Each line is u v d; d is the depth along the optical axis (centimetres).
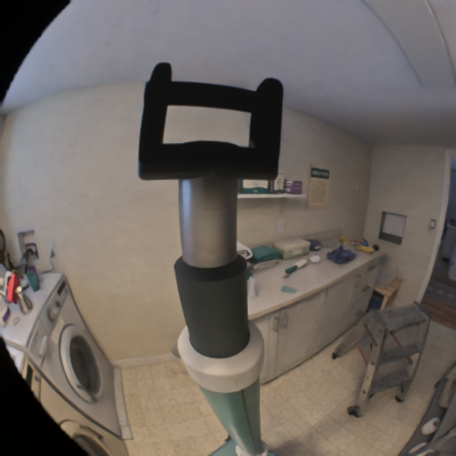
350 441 50.5
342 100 110.6
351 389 97.5
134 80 66.5
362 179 221.7
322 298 113.2
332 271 122.2
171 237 105.4
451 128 93.5
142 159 5.2
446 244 329.0
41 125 29.8
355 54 56.2
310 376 115.7
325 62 68.1
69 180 56.8
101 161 69.1
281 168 144.6
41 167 38.8
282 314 93.1
